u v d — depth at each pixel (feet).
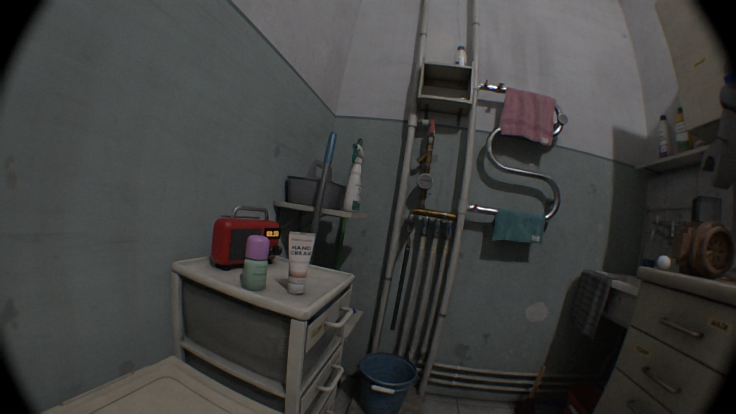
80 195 0.877
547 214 3.283
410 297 3.743
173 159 1.504
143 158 1.262
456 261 3.550
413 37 4.017
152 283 1.430
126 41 0.897
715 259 0.946
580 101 3.385
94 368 0.899
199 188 1.802
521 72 3.619
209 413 0.946
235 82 1.918
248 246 1.485
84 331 0.881
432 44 3.946
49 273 0.702
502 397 3.545
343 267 4.178
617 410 1.340
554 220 3.496
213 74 1.657
